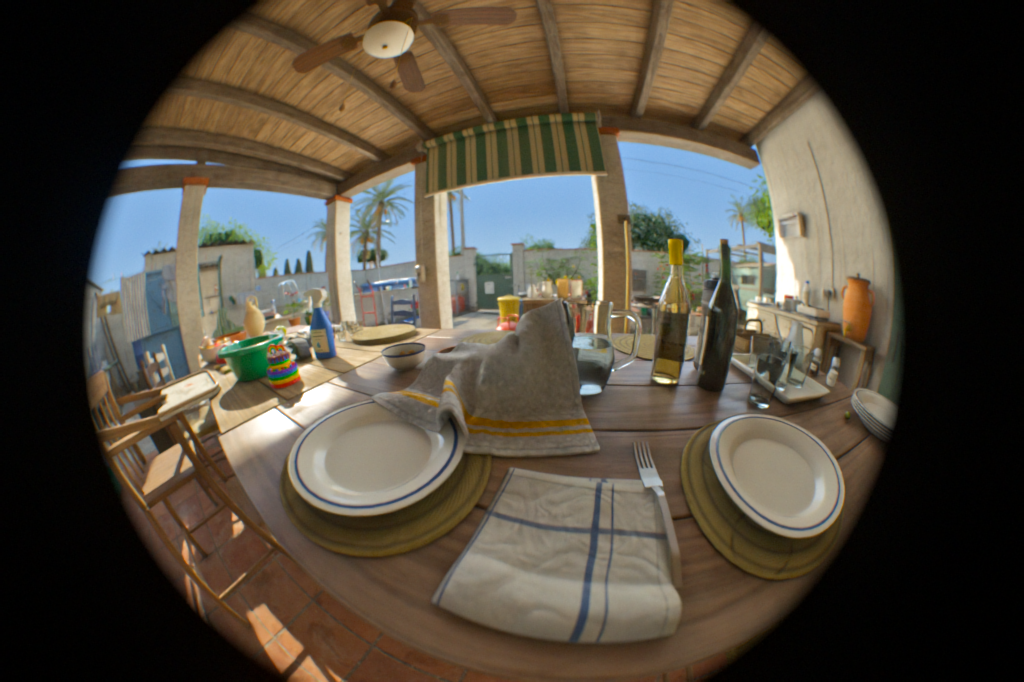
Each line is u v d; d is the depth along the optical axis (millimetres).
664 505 140
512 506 186
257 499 127
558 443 276
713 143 948
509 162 1563
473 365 410
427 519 166
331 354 665
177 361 1263
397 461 237
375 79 841
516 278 6460
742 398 274
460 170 1693
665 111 1015
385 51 369
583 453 254
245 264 2611
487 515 177
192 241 676
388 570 108
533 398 365
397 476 213
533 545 139
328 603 258
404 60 531
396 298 5721
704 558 72
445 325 2227
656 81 716
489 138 1543
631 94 967
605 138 1303
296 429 282
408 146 1908
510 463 252
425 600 87
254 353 432
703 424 250
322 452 226
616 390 407
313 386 450
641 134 1218
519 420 336
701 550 82
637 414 319
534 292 2272
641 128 1178
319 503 138
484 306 7019
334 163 1844
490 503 192
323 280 6307
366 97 1010
